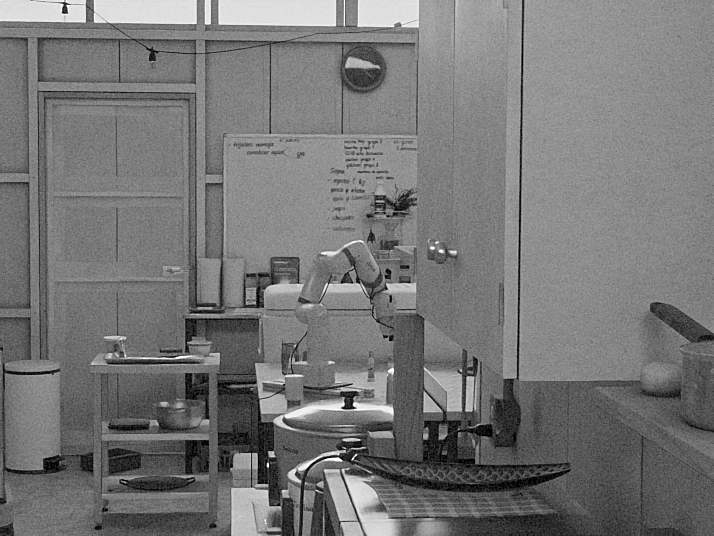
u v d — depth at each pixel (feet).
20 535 21.938
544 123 5.614
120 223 27.895
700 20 5.639
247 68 27.830
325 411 11.071
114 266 27.940
